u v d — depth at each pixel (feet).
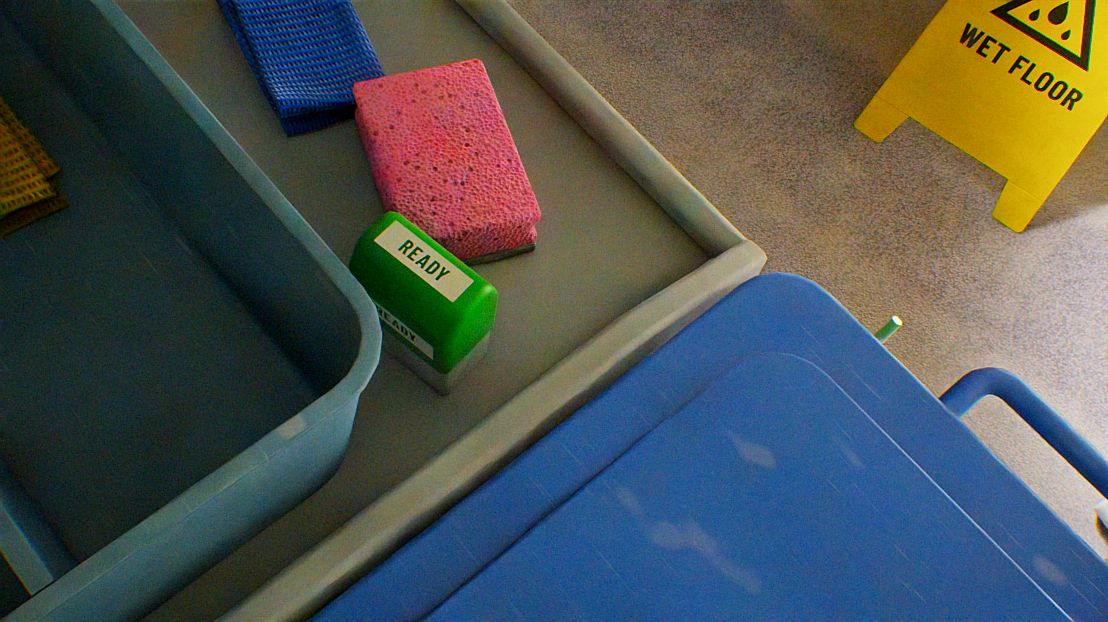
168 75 1.422
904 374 1.659
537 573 1.451
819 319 1.683
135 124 1.621
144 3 1.942
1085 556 1.567
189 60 1.901
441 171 1.723
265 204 1.364
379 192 1.796
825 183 5.589
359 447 1.640
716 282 1.720
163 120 1.503
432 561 1.459
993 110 5.277
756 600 1.469
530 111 1.937
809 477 1.553
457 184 1.716
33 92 1.823
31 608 1.127
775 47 5.935
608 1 5.940
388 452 1.642
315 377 1.616
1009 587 1.517
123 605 1.360
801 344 1.661
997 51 5.104
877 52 6.002
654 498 1.514
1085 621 1.526
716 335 1.651
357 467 1.627
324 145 1.859
